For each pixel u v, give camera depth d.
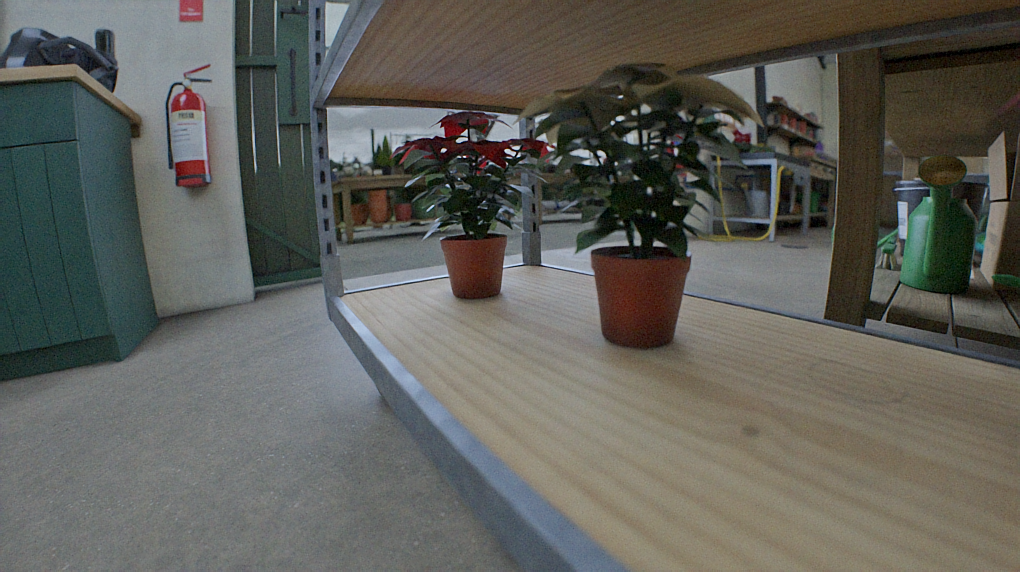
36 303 0.747
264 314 1.413
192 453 0.540
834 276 0.575
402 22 0.415
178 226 1.400
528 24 0.445
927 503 0.164
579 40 0.499
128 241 1.098
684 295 0.692
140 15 1.132
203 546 0.362
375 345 0.498
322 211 0.751
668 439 0.278
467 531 0.423
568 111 0.414
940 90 0.495
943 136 0.839
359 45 0.467
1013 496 0.147
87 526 0.352
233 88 1.452
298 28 1.692
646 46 0.510
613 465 0.256
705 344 0.458
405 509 0.459
